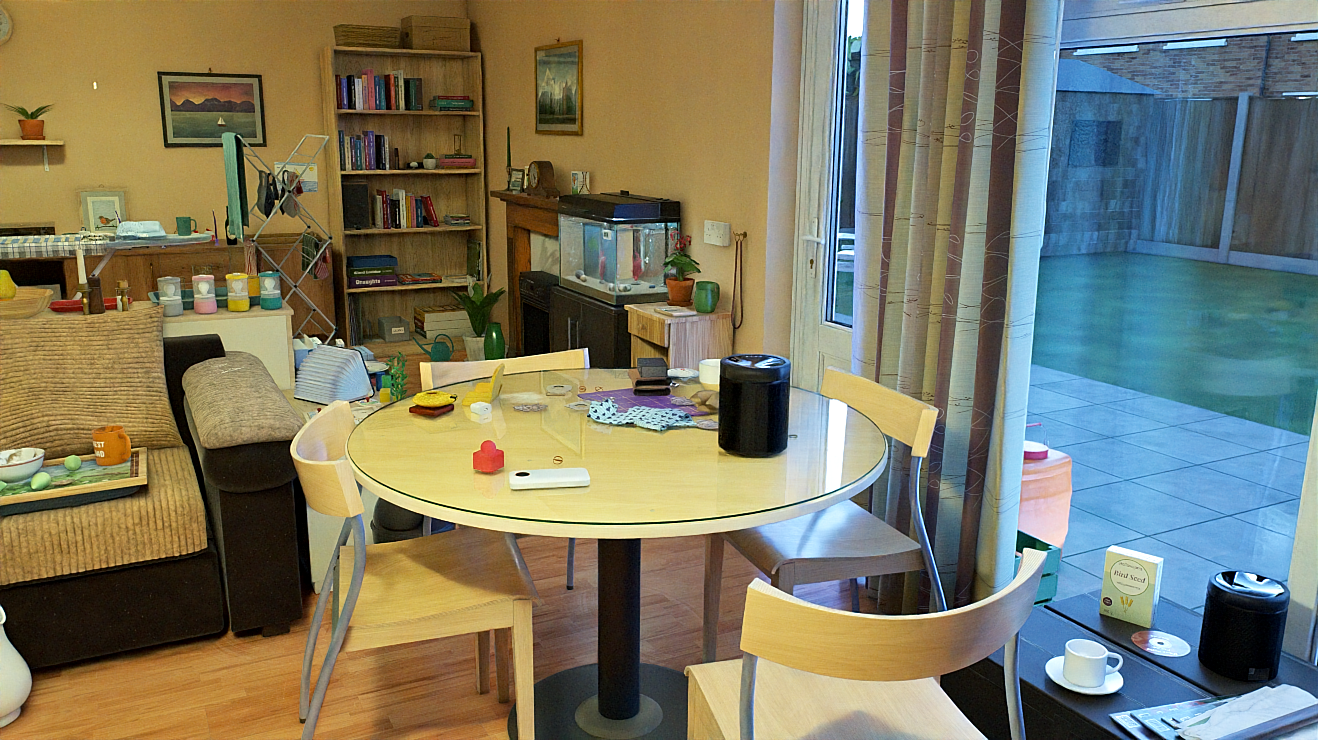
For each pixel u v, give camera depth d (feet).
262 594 9.530
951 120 8.769
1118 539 12.289
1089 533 12.461
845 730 5.684
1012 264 8.413
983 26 8.450
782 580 7.773
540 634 9.833
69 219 19.269
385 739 8.129
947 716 5.833
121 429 9.487
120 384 10.270
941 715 5.840
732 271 13.424
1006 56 8.244
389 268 21.151
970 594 9.200
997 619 4.970
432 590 7.298
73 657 8.917
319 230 21.381
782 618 4.779
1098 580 11.160
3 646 8.180
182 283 19.016
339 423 7.829
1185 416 17.646
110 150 19.350
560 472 6.612
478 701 8.679
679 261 13.689
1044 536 11.122
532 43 18.767
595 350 14.636
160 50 19.397
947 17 8.762
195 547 9.165
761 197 12.666
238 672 9.092
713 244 13.784
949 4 8.740
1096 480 14.357
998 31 8.323
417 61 21.490
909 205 9.569
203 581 9.292
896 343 9.939
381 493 6.535
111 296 18.517
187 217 20.185
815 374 12.828
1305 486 7.562
